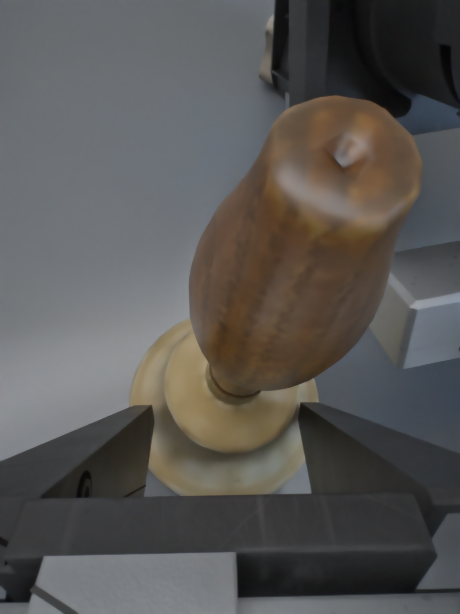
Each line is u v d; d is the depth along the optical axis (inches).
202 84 9.60
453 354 4.58
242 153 8.98
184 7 10.45
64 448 3.43
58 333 7.41
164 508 2.08
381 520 2.03
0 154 8.65
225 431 4.86
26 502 2.11
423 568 2.07
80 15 10.16
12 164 8.58
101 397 7.06
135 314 7.60
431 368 7.53
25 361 7.21
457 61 3.69
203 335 2.15
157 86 9.51
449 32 3.66
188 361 5.10
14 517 2.22
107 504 2.10
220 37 10.15
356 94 5.92
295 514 2.06
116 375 7.20
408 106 5.69
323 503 2.10
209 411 4.84
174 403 5.01
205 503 2.10
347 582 2.15
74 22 10.07
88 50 9.78
